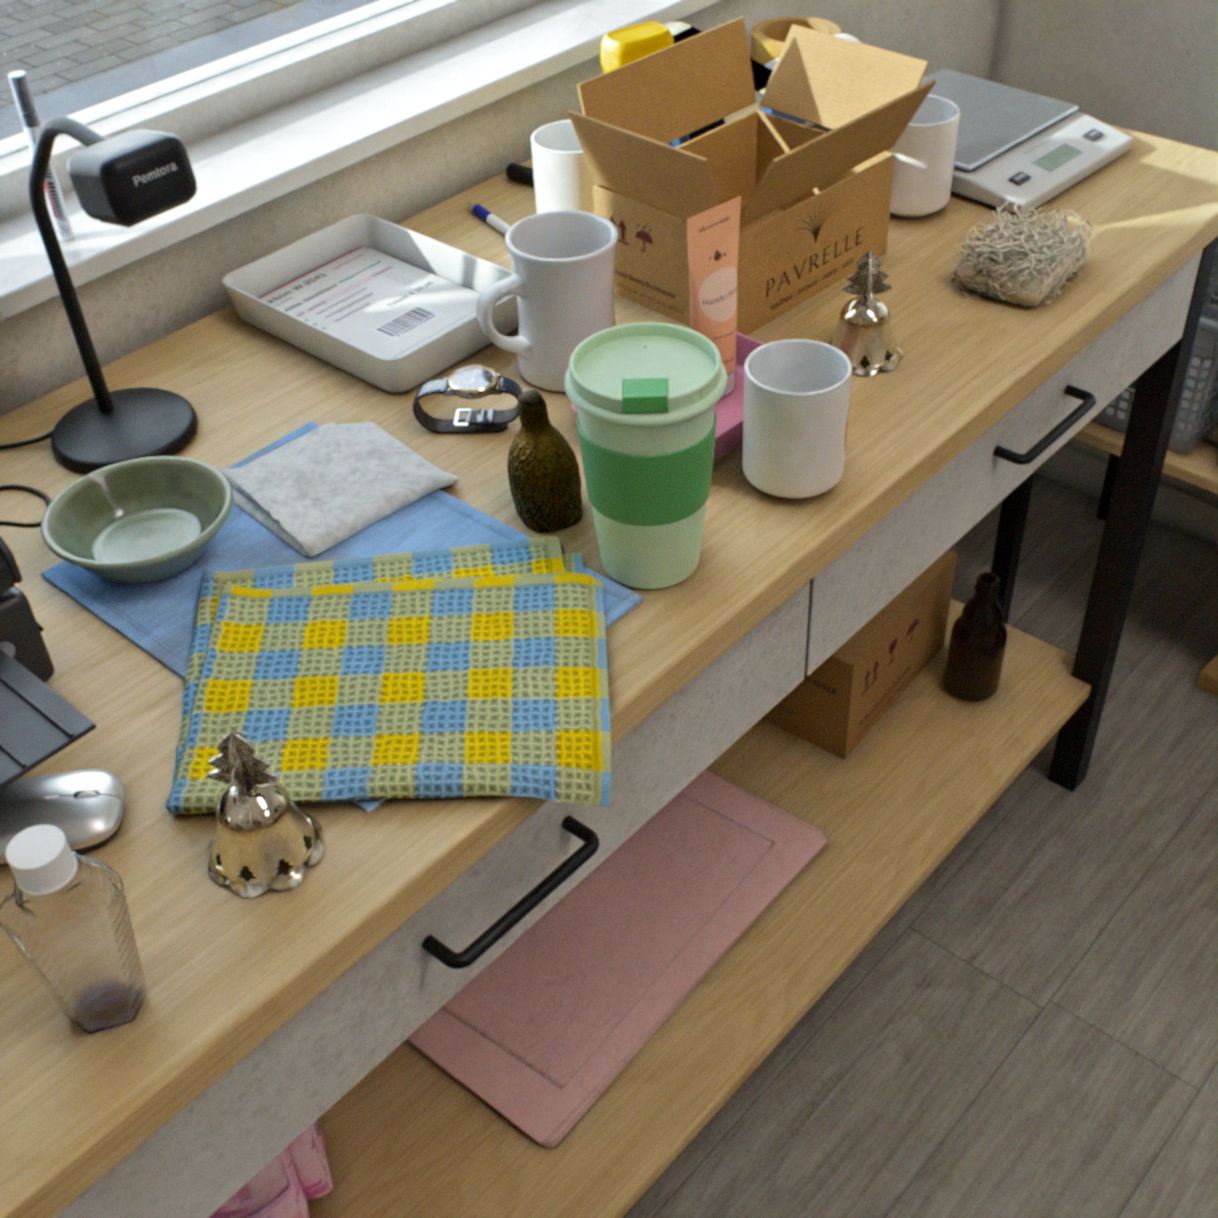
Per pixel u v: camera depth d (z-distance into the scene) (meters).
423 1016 0.954
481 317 1.152
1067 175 1.442
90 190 0.934
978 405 1.167
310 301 1.310
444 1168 1.441
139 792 0.880
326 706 0.911
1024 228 1.309
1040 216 1.321
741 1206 1.609
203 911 0.811
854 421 1.156
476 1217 1.401
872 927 1.642
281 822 0.810
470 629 0.962
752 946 1.628
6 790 0.850
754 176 1.428
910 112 1.250
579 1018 1.555
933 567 1.866
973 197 1.432
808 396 1.008
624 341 0.961
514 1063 1.517
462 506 1.082
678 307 1.273
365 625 0.968
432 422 1.166
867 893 1.678
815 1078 1.725
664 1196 1.621
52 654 0.978
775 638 1.120
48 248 1.083
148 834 0.855
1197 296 1.558
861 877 1.696
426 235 1.427
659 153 1.161
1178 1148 1.642
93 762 0.901
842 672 1.751
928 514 1.246
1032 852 1.970
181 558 0.996
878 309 1.191
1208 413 1.908
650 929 1.639
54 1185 0.698
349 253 1.378
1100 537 2.479
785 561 1.026
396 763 0.870
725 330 1.145
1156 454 1.682
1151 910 1.891
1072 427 1.430
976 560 2.444
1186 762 2.084
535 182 1.372
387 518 1.074
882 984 1.820
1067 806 2.030
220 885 0.824
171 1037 0.750
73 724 0.832
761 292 1.248
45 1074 0.736
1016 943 1.860
